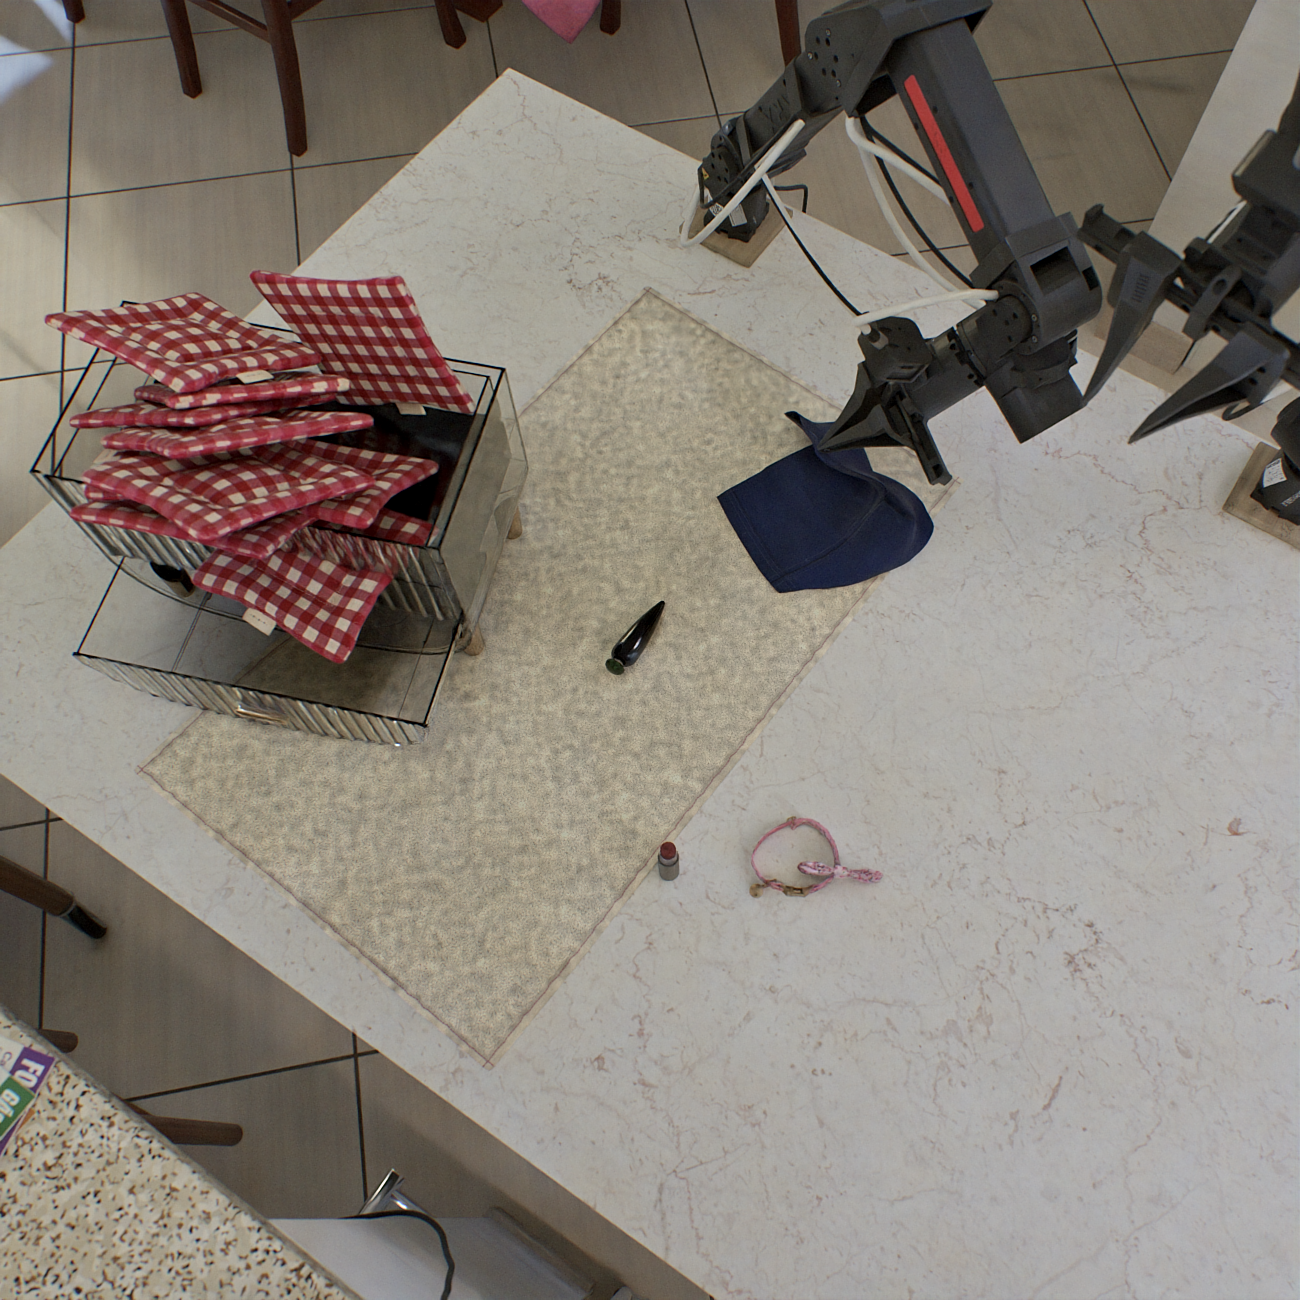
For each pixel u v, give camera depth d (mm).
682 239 1164
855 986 971
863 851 1018
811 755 1054
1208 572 1139
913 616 1113
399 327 881
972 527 1155
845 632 1105
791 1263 886
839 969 976
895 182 2359
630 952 979
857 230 2305
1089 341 2201
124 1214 675
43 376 2127
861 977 974
